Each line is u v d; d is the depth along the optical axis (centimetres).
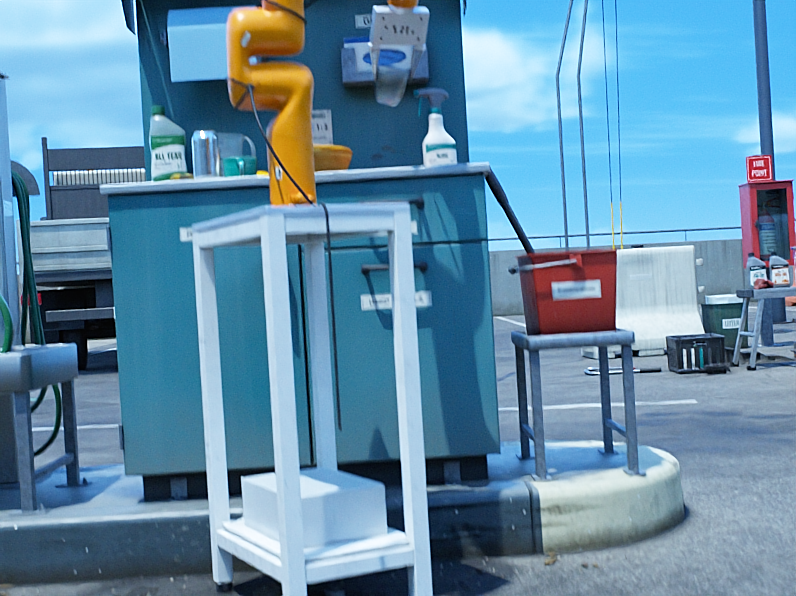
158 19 322.2
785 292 696.6
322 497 220.6
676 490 289.8
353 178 274.5
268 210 207.9
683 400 556.7
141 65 322.3
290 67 231.6
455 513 266.6
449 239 276.0
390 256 222.0
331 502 221.4
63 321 1018.6
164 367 275.8
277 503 211.1
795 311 1486.4
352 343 276.1
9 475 318.3
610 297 283.1
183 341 275.8
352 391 276.2
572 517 267.4
